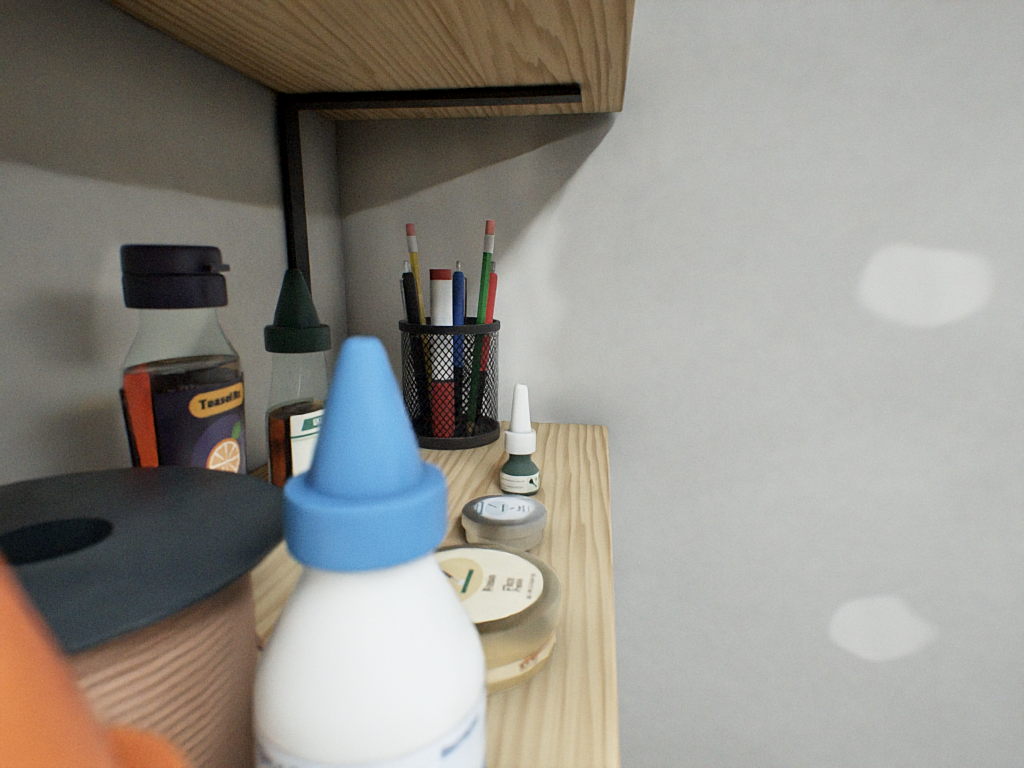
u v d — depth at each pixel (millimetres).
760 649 604
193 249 244
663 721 635
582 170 544
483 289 478
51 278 286
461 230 570
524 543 319
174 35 349
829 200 520
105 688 135
